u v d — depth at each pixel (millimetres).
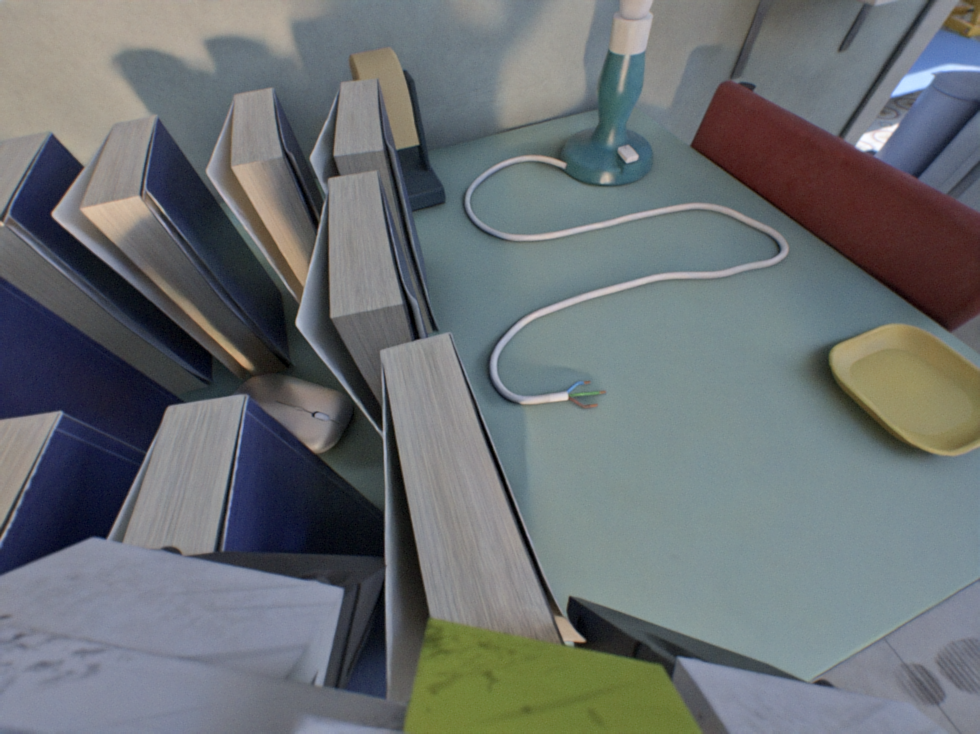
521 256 443
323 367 369
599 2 528
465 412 135
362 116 264
